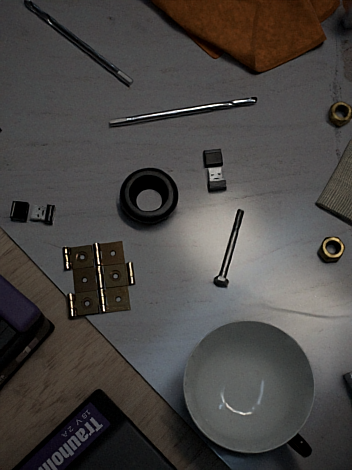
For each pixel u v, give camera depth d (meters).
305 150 0.669
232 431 0.581
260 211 0.651
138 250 0.638
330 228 0.647
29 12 0.706
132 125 0.672
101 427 0.542
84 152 0.664
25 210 0.638
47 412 0.599
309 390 0.554
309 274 0.635
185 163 0.663
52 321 0.621
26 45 0.695
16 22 0.702
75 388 0.605
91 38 0.698
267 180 0.659
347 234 0.646
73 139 0.667
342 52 0.700
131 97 0.681
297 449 0.565
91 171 0.658
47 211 0.638
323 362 0.613
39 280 0.631
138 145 0.667
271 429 0.575
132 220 0.646
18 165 0.659
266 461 0.588
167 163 0.662
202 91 0.684
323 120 0.678
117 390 0.605
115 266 0.630
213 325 0.620
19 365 0.600
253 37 0.689
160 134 0.670
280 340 0.570
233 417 0.591
